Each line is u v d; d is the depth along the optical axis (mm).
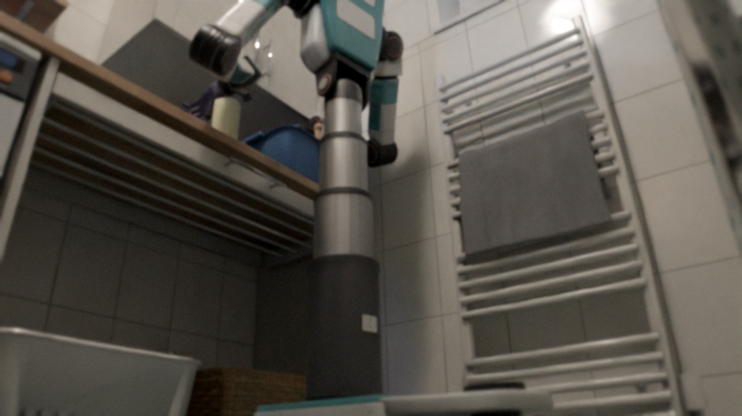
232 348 1853
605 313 1244
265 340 1909
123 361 1020
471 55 1787
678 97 1302
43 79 986
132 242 1644
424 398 754
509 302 1409
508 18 1740
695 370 1082
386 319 1638
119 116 1108
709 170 1199
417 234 1676
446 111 1659
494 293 1339
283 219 1784
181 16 1589
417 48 1963
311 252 1875
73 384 932
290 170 1520
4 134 877
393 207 1774
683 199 1216
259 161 1424
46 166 1303
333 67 1323
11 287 1306
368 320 1056
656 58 1372
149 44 1590
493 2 1790
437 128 1772
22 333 872
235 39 1173
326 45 1357
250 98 1465
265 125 2022
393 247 1717
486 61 1737
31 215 1400
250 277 2021
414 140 1817
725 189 559
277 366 1828
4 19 931
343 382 986
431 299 1563
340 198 1165
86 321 1449
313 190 1588
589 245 1237
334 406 834
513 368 1339
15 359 861
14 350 864
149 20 1510
